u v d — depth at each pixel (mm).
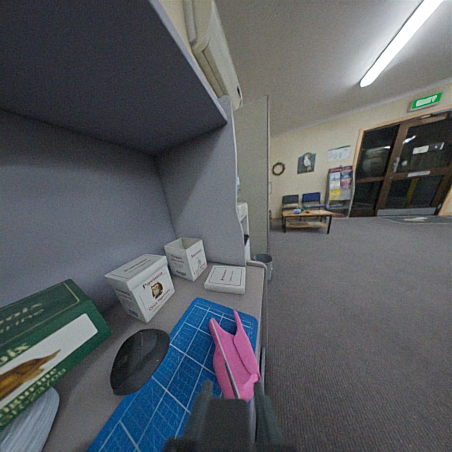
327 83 1744
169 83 215
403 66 1622
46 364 145
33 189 255
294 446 72
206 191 462
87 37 146
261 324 603
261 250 1496
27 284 250
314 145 2909
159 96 238
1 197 225
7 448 135
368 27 1158
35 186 258
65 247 296
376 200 2795
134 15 134
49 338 147
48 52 155
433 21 1174
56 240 283
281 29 1095
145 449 150
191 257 439
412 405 478
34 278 257
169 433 159
